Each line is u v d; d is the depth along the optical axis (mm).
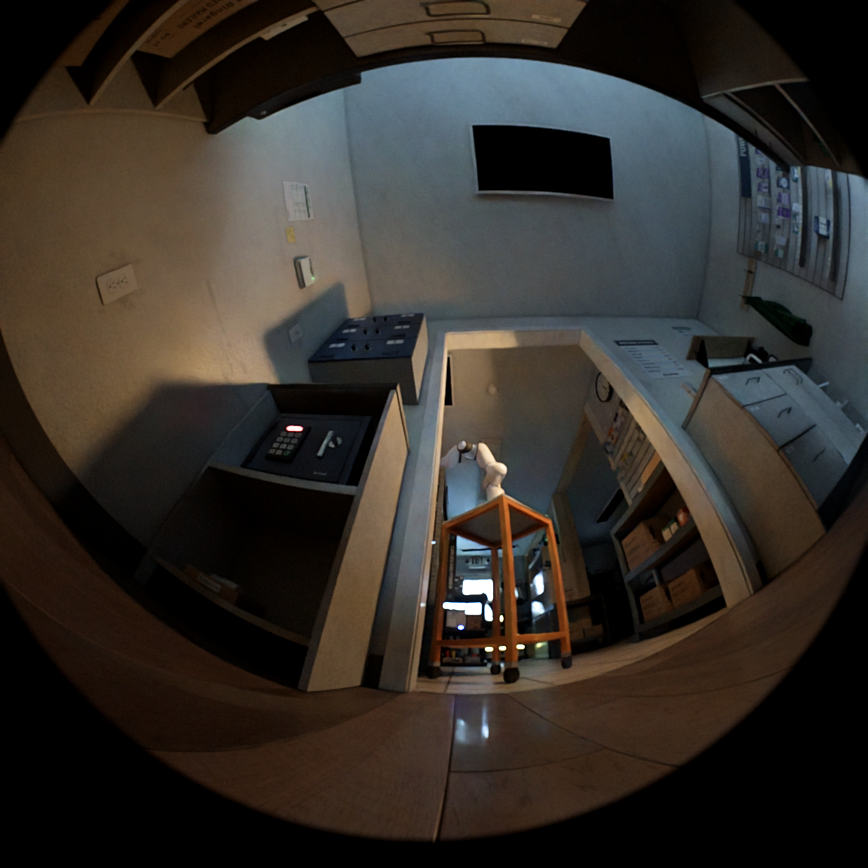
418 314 1757
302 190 1198
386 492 747
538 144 1546
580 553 2620
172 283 543
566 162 1581
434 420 1252
